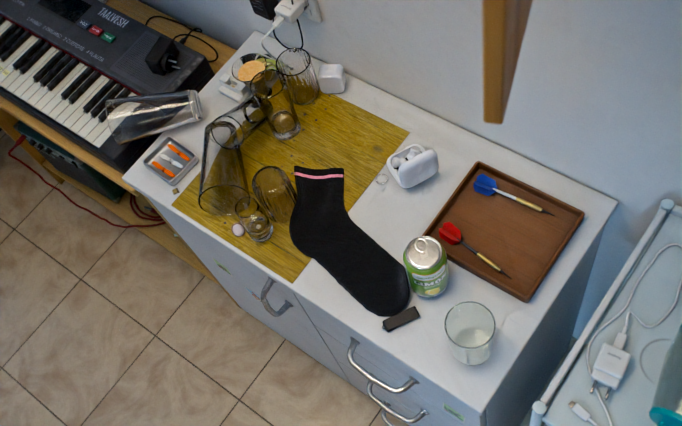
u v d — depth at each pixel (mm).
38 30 1641
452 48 1150
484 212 1228
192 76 1510
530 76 1084
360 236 1248
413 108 1361
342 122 1375
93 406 2070
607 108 1035
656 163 1067
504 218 1216
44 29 1639
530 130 1200
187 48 1532
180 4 1682
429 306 1176
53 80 1570
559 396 998
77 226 2370
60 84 1575
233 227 1285
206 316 2133
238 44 1659
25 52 1626
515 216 1214
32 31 1651
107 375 2106
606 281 1470
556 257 1154
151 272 2237
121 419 2037
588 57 975
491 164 1275
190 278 2202
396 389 1260
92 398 2082
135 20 1601
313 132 1377
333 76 1367
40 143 2081
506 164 1269
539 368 1557
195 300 2164
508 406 1423
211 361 2065
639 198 1165
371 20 1230
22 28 1665
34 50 1632
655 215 1176
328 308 1207
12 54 1645
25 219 2422
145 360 2105
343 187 1305
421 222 1248
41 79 1578
